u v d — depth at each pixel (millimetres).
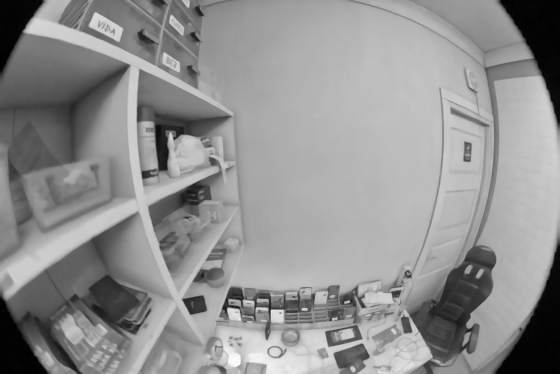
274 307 860
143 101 308
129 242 217
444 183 689
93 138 176
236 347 692
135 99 175
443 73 536
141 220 202
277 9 555
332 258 852
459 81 521
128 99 162
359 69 613
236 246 789
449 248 873
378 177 731
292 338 758
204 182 767
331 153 721
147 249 215
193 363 236
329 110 676
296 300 856
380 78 613
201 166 492
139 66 164
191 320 278
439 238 851
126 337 129
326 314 823
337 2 512
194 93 350
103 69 123
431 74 556
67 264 147
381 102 643
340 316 785
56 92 90
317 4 529
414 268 850
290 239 834
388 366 400
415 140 668
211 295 493
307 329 811
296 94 669
